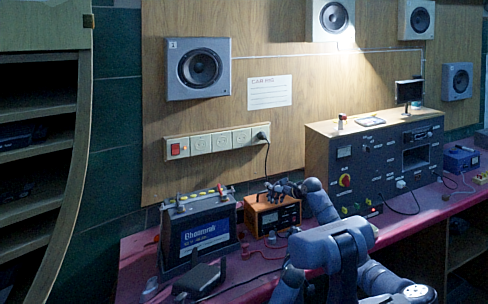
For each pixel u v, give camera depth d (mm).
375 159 1741
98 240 1420
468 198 1840
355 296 759
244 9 1684
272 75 1785
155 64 1462
